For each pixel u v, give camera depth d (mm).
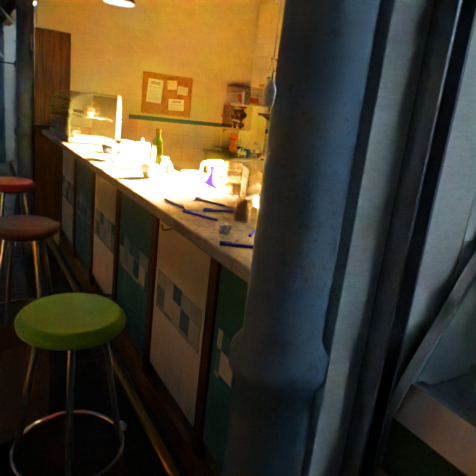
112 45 4991
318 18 745
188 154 5788
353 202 918
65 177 4003
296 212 822
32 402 1986
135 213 2390
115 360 2214
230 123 5973
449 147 1003
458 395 1088
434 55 863
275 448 938
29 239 2252
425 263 1075
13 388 1888
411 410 1050
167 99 5451
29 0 4476
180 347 1933
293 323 873
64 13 4678
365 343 1037
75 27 4763
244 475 970
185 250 1857
